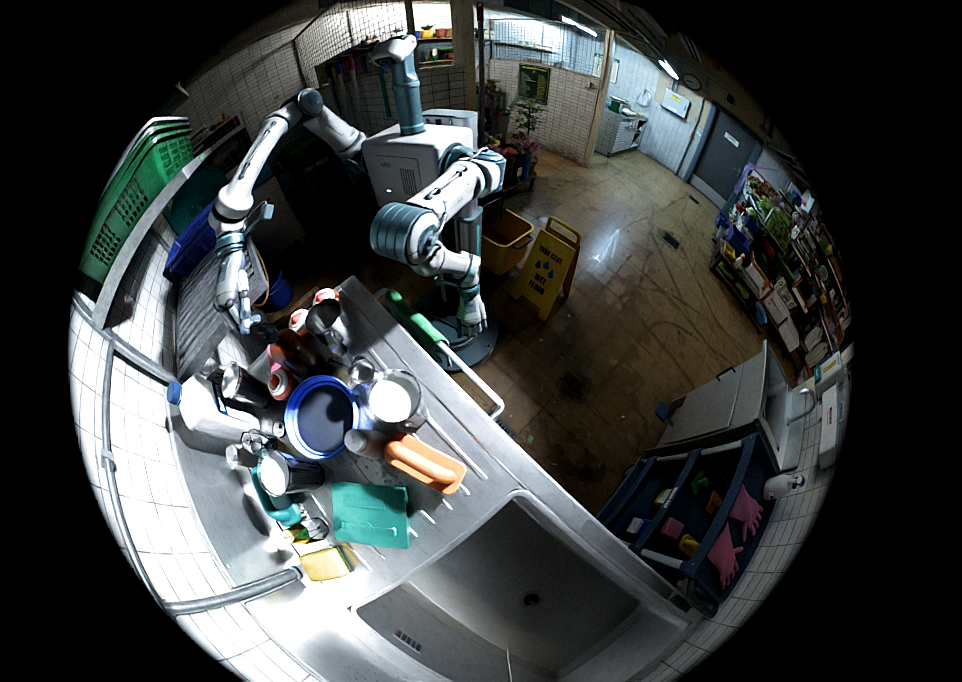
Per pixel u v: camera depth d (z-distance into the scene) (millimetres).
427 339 618
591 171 2411
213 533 232
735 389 653
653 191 2339
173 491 206
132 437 151
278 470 342
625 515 859
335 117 414
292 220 1655
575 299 1611
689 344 1446
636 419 1273
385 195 645
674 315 1548
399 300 655
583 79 1406
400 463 429
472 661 329
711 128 1401
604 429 1268
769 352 506
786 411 382
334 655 184
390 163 524
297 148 1311
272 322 1646
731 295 1644
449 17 950
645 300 1603
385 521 397
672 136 2233
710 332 1478
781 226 729
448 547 397
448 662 293
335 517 396
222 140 781
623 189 2269
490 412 1349
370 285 1715
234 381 411
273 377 466
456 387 525
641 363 1410
